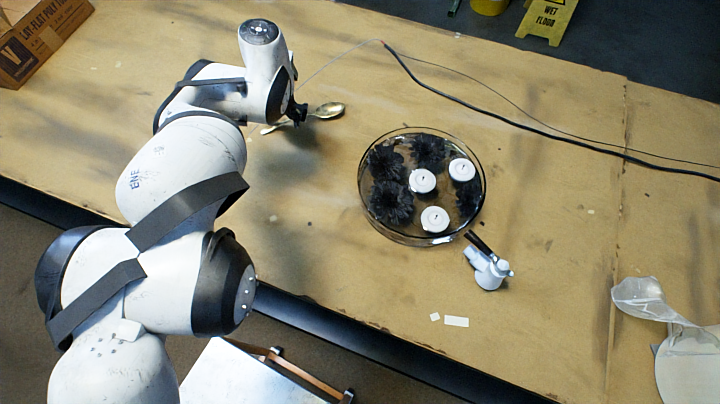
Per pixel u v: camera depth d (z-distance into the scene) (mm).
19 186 1853
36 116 954
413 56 1072
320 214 828
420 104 985
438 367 1478
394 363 1484
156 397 333
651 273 783
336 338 1526
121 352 319
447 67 1052
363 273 765
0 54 934
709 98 2178
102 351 315
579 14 2533
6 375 1446
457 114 970
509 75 1039
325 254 784
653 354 705
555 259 783
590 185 871
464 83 1023
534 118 966
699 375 591
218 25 1128
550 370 682
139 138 923
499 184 870
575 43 2394
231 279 360
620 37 2425
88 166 883
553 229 816
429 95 1001
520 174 884
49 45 1045
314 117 961
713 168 911
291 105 811
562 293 749
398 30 1125
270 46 595
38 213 1783
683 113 995
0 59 937
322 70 1042
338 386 1438
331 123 952
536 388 667
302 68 1045
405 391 1432
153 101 981
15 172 873
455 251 790
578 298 745
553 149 919
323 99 990
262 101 609
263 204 839
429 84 1020
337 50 1081
